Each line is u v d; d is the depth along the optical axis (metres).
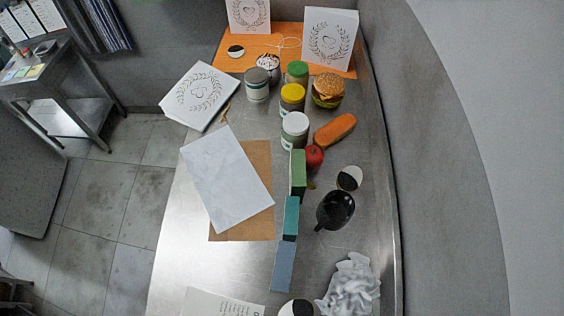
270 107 0.857
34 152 1.305
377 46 0.780
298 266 0.594
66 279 1.234
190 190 0.704
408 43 0.542
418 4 0.470
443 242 0.365
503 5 0.222
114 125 1.902
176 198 0.690
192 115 0.806
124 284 1.263
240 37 1.075
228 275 0.582
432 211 0.419
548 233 0.161
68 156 1.748
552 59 0.161
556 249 0.146
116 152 1.761
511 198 0.227
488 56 0.271
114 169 1.683
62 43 1.130
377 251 0.604
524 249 0.191
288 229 0.521
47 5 0.956
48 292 1.166
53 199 1.466
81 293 1.199
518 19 0.201
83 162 1.716
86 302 1.173
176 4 1.092
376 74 0.798
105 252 1.360
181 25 1.209
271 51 1.013
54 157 1.520
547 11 0.154
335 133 0.744
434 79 0.432
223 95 0.856
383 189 0.626
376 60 0.795
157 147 1.778
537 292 0.155
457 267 0.312
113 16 1.063
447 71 0.385
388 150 0.648
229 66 0.969
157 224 1.476
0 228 1.365
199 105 0.824
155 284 0.562
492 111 0.271
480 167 0.294
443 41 0.389
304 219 0.658
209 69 0.889
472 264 0.278
